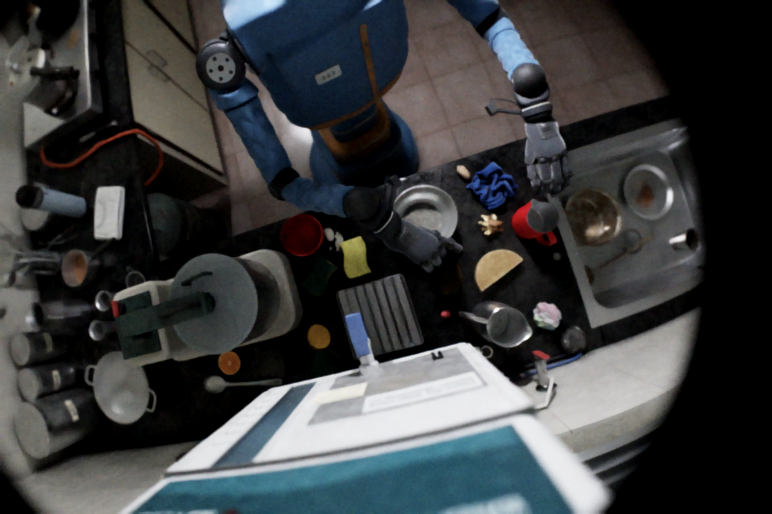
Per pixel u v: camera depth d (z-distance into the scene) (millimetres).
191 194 2014
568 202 961
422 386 386
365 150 1351
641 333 790
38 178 1332
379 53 828
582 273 844
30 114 1270
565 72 1653
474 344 895
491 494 166
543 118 675
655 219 958
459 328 908
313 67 763
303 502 213
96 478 874
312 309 1007
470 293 910
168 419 1087
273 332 924
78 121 1232
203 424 1056
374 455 254
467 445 226
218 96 728
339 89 874
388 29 759
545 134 668
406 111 1838
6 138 1282
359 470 237
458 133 1763
